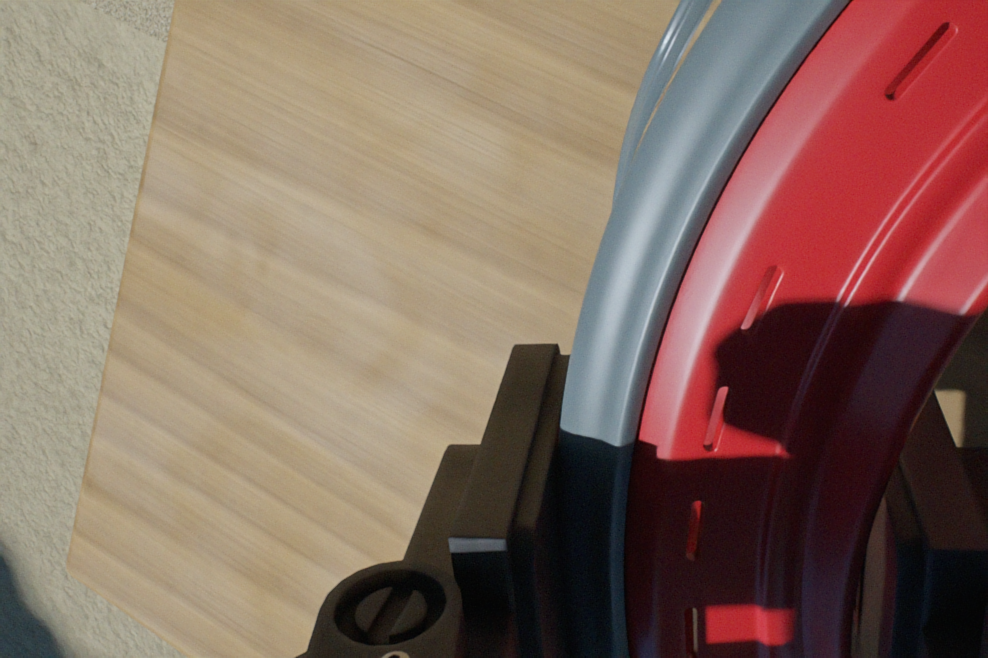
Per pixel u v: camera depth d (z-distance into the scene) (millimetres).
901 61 80
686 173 88
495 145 175
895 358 87
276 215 199
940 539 84
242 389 214
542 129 171
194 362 218
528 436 105
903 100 81
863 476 92
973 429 155
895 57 80
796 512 97
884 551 93
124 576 246
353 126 186
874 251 85
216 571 232
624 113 165
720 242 90
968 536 84
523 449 103
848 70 81
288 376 208
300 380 207
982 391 153
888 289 87
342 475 209
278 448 214
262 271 204
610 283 95
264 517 221
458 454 118
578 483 104
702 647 107
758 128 86
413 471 201
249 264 205
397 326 194
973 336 151
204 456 224
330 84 186
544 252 177
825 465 95
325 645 84
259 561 225
